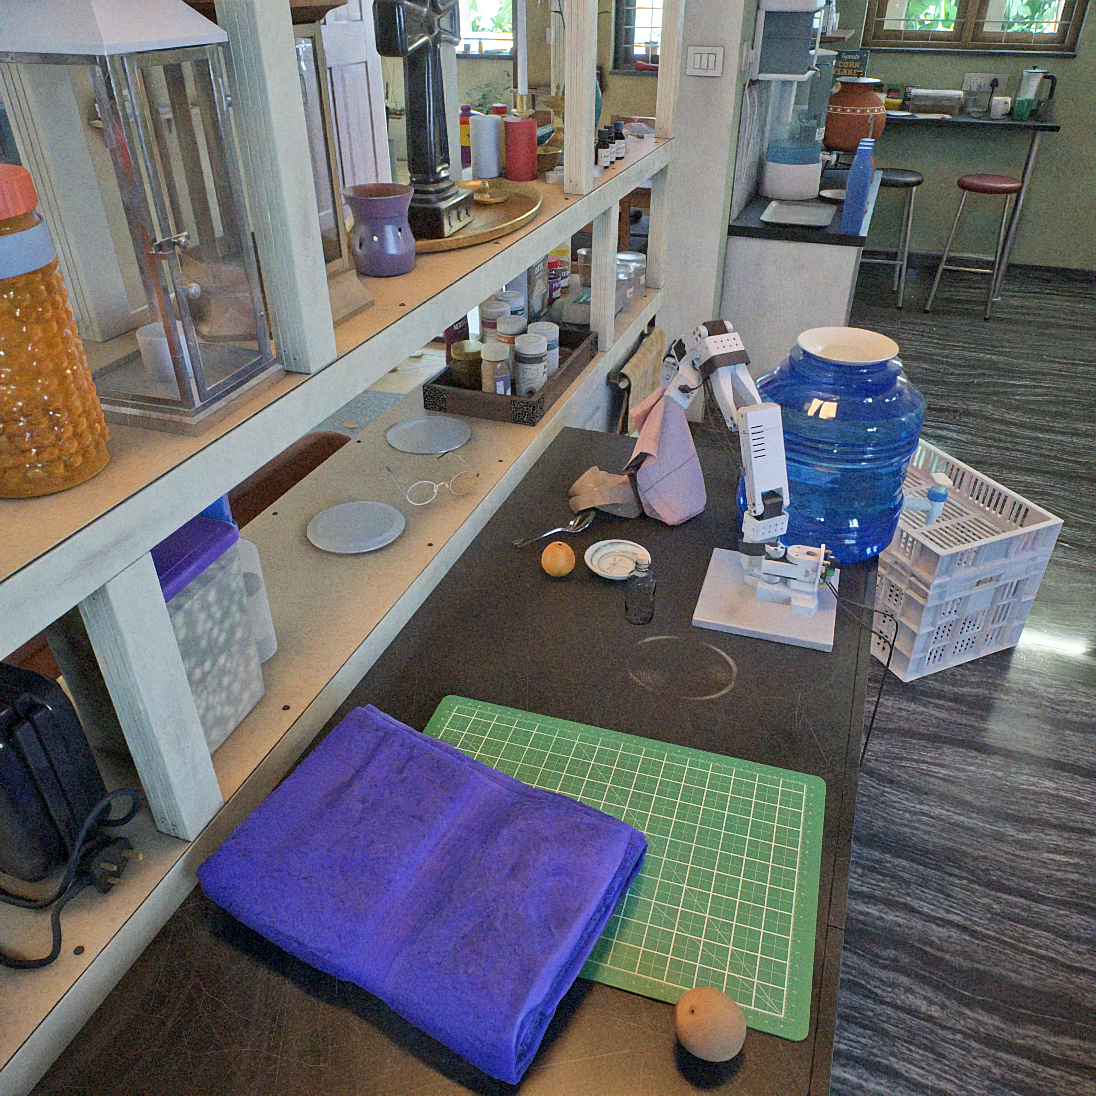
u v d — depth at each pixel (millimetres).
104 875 791
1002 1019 1582
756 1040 739
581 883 780
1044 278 5287
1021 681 2329
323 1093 704
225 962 796
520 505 1470
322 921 765
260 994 772
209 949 807
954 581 2199
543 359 1627
